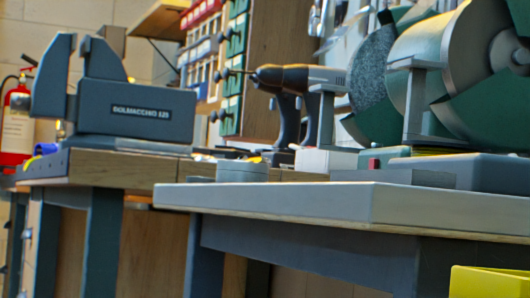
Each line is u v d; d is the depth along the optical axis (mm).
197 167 2048
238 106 3098
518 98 1274
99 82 2156
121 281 3396
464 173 895
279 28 3112
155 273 3426
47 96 2130
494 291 567
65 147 2161
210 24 3809
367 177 882
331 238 1003
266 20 3100
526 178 891
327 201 835
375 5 2721
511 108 1271
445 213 764
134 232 3404
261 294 3474
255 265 3466
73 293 3356
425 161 974
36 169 2784
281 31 3114
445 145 1128
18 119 5861
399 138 1579
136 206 6220
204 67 3808
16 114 5859
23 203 4286
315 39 3143
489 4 1280
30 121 5895
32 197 3783
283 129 2762
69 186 2547
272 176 2089
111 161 2003
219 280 1553
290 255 1121
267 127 3110
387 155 1394
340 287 2903
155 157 2025
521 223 781
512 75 1271
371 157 1448
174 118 2200
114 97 2165
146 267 3417
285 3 3115
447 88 1283
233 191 1125
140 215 3407
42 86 2127
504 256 820
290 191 931
